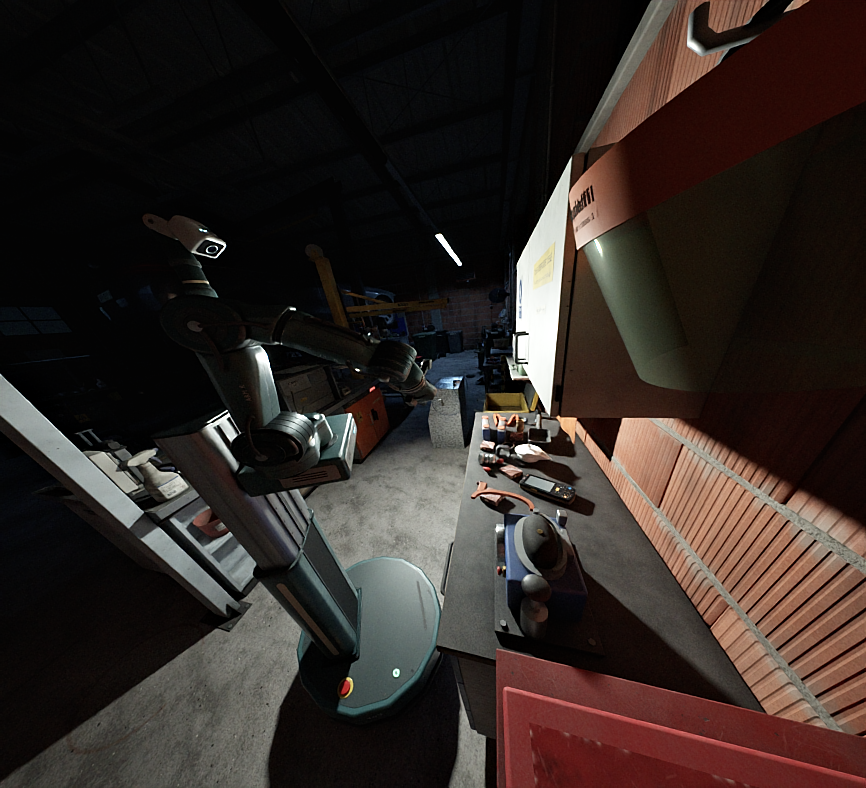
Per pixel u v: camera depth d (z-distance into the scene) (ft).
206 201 17.206
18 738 2.893
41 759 2.725
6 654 3.731
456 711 2.759
